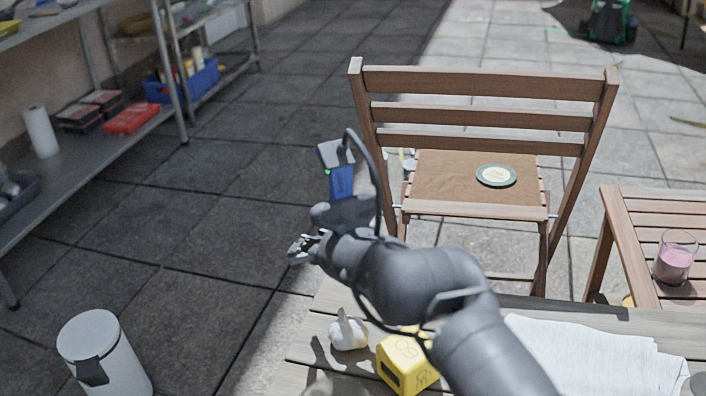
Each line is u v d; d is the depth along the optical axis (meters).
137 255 1.818
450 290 0.434
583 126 0.827
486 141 0.914
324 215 0.580
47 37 2.232
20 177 1.853
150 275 1.717
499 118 0.852
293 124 2.673
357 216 0.599
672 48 3.476
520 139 0.894
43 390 1.285
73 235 1.948
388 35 3.960
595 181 2.028
